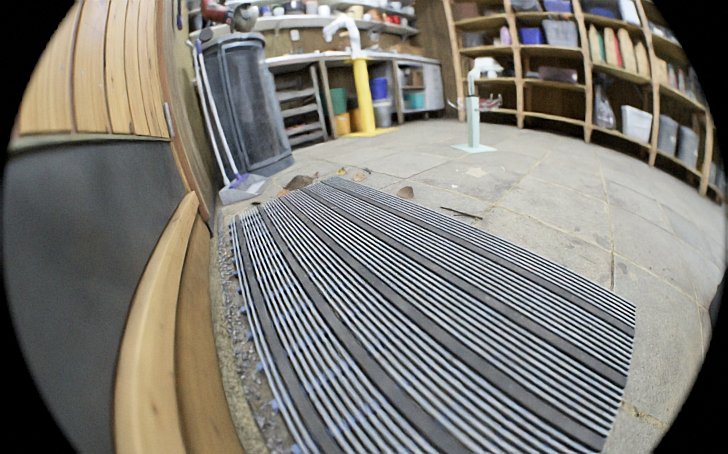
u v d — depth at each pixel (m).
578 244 0.328
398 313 0.279
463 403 0.159
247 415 0.188
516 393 0.147
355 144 1.672
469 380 0.196
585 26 0.691
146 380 0.073
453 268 0.338
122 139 0.162
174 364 0.138
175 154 0.465
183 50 0.754
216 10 0.407
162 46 0.305
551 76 1.204
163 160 0.357
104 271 0.094
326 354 0.239
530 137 1.390
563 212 0.438
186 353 0.174
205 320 0.287
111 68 0.097
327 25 2.000
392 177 0.825
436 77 2.694
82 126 0.066
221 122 1.059
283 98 1.723
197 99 1.439
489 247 0.360
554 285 0.246
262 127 1.198
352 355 0.237
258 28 1.571
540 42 1.162
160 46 0.300
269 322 0.290
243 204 0.862
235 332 0.298
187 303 0.251
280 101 1.837
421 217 0.491
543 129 1.872
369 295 0.316
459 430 0.148
